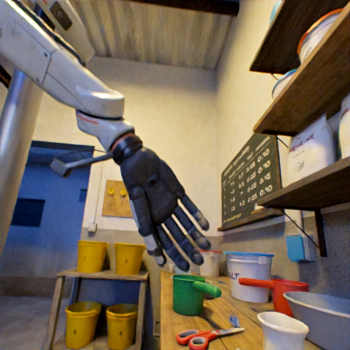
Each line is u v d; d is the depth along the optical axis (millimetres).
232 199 1473
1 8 217
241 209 1290
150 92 2200
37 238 3659
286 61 761
